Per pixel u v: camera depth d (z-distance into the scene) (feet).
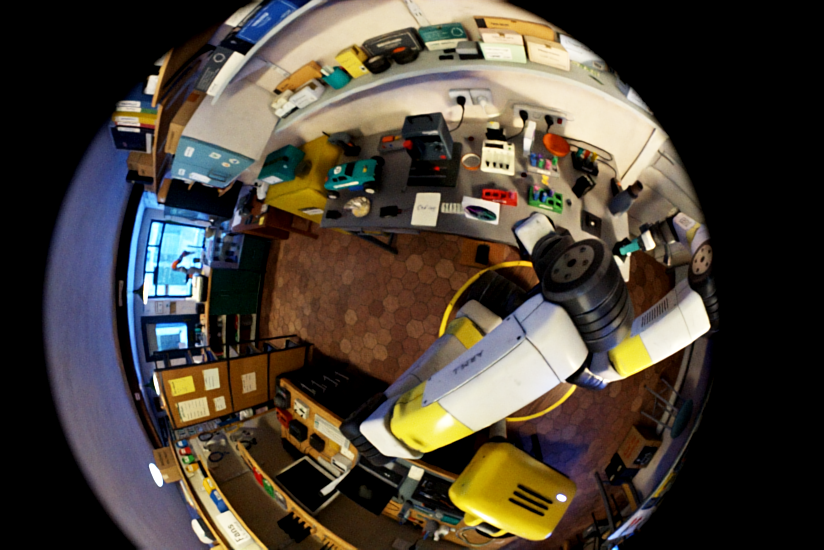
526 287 1.829
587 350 0.352
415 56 0.773
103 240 1.464
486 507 0.381
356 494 2.823
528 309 0.464
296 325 8.185
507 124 1.666
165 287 8.814
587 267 0.290
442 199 2.290
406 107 1.965
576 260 0.339
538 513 0.306
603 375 0.779
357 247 6.472
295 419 4.391
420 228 2.468
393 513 3.139
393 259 5.846
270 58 0.787
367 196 2.849
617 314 0.253
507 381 0.434
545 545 2.443
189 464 2.631
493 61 0.506
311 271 7.605
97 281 1.499
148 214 6.087
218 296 7.388
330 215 3.224
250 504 2.556
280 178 3.196
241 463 3.586
